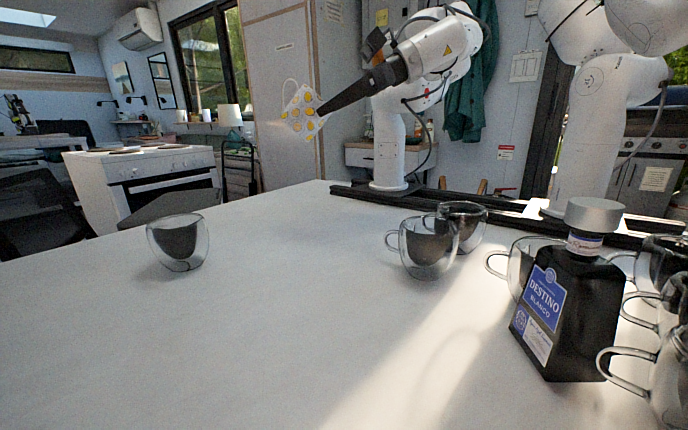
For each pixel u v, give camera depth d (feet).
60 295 1.505
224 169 7.358
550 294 0.934
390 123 2.678
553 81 4.002
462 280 1.544
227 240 2.120
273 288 1.517
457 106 4.476
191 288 1.536
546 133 4.237
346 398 0.921
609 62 1.676
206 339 1.181
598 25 1.772
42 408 0.915
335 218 2.508
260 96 5.727
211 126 10.030
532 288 1.027
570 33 1.853
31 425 0.865
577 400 0.896
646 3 1.226
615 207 0.801
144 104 12.674
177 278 1.636
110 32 12.712
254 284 1.558
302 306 1.369
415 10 4.719
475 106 4.328
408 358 1.064
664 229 1.989
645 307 1.300
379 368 1.026
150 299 1.452
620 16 1.342
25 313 1.371
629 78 1.663
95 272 1.723
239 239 2.132
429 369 1.017
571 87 1.879
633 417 0.842
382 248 1.931
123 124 14.638
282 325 1.248
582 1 1.827
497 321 1.238
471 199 2.704
